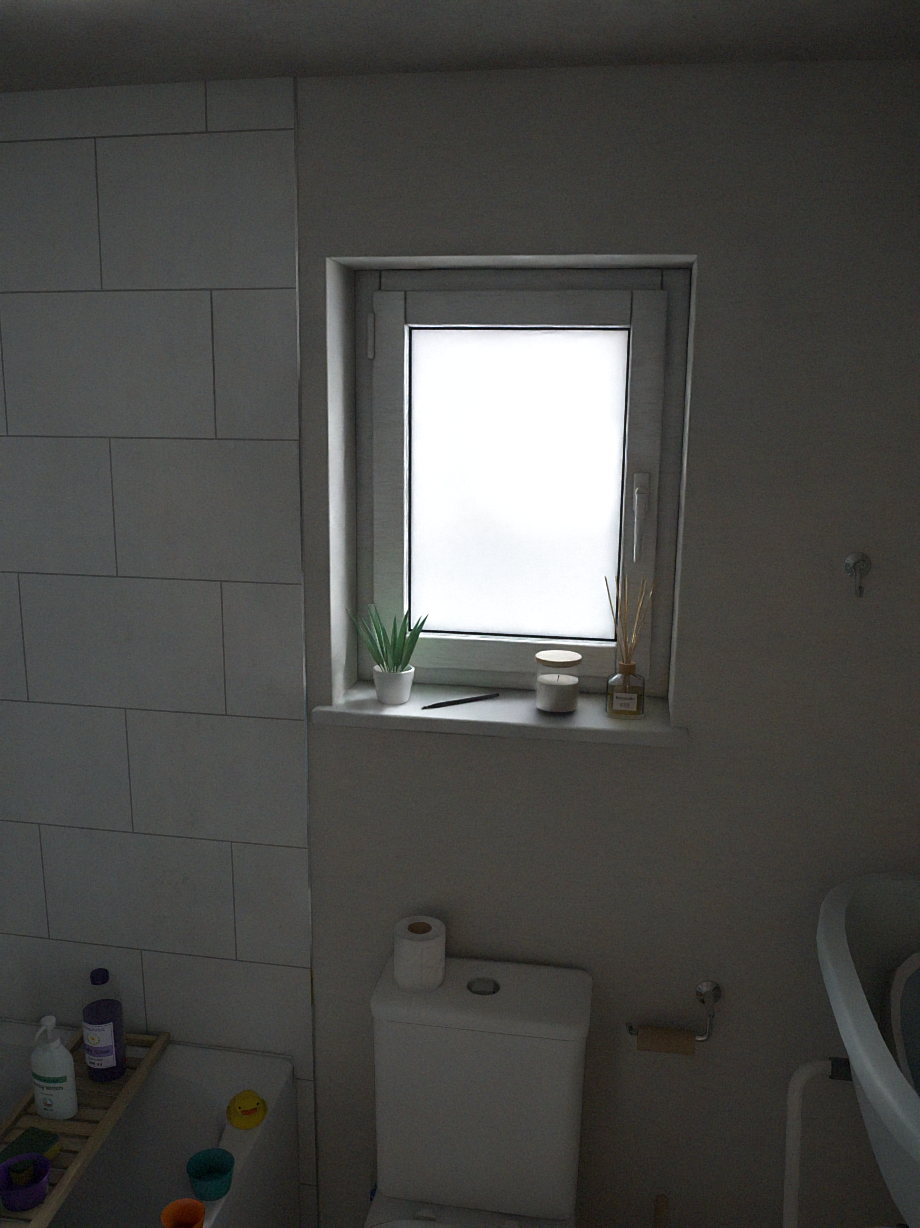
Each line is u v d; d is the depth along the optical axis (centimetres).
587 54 150.8
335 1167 207.1
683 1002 186.6
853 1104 185.4
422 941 175.7
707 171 156.8
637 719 179.6
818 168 154.1
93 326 177.4
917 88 149.5
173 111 167.4
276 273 170.3
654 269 177.1
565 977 183.1
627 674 179.6
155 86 167.0
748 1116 189.4
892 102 150.5
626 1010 188.8
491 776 183.5
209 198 169.5
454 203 164.0
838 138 152.8
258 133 165.9
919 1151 105.7
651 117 156.5
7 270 177.8
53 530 186.7
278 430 175.8
